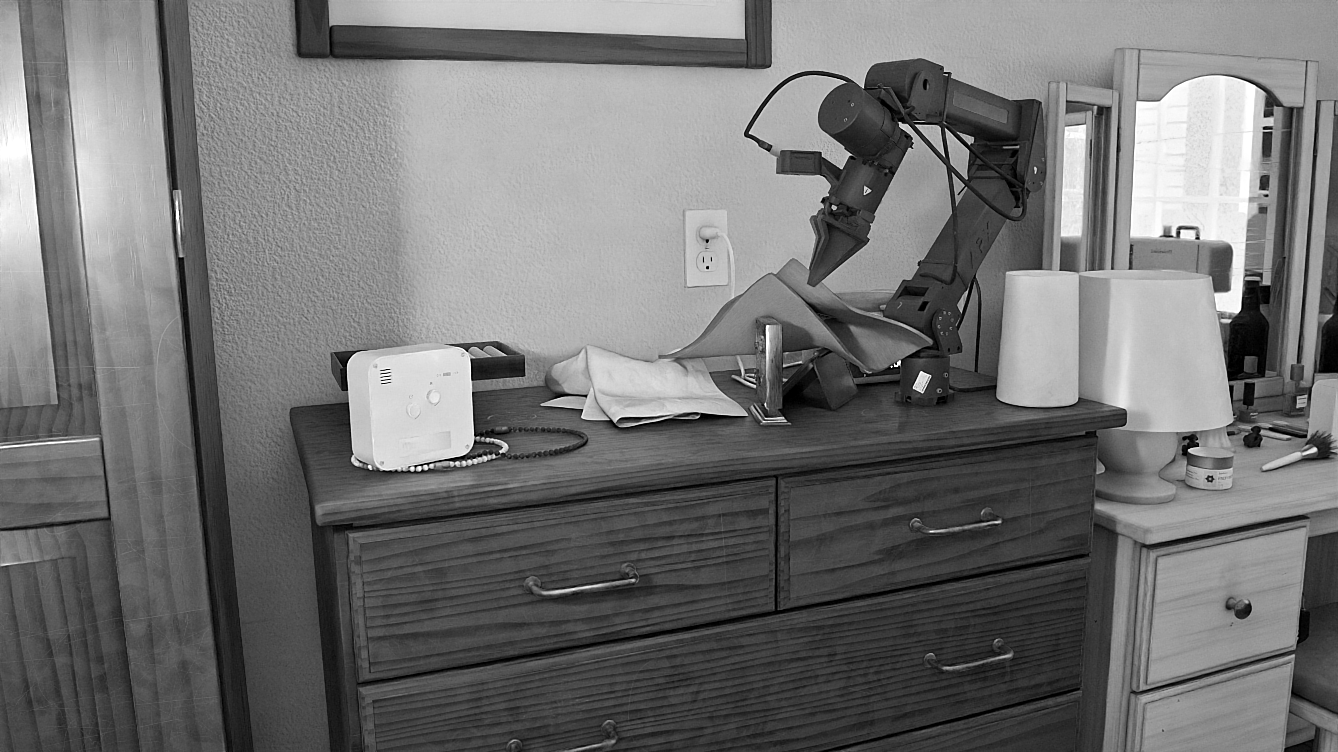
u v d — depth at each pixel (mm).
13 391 736
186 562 796
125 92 733
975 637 1278
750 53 1546
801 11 1592
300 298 1391
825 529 1173
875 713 1239
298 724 1476
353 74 1372
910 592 1236
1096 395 1397
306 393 1412
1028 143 1369
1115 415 1285
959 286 1332
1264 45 1954
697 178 1572
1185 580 1400
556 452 1111
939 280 1291
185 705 812
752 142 1596
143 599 789
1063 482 1292
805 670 1192
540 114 1471
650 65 1511
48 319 737
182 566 796
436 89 1414
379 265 1422
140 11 728
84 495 763
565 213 1506
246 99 1328
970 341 1802
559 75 1472
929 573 1236
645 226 1553
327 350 1414
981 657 1286
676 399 1275
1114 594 1420
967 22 1703
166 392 773
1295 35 1980
